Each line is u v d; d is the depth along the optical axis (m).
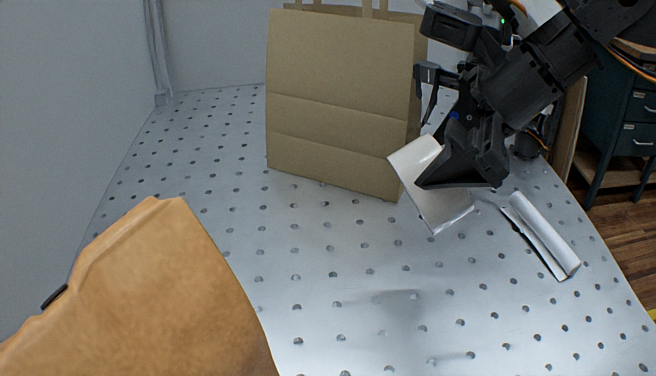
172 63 0.995
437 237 0.582
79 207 0.574
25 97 0.400
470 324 0.454
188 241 0.223
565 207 0.626
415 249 0.564
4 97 0.354
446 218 0.354
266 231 0.599
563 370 0.374
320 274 0.530
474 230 0.591
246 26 0.958
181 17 0.915
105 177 0.686
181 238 0.220
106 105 0.689
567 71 0.241
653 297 1.161
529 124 0.685
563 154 1.620
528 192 0.664
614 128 1.342
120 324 0.178
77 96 0.564
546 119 0.660
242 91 1.030
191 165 0.748
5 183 0.360
